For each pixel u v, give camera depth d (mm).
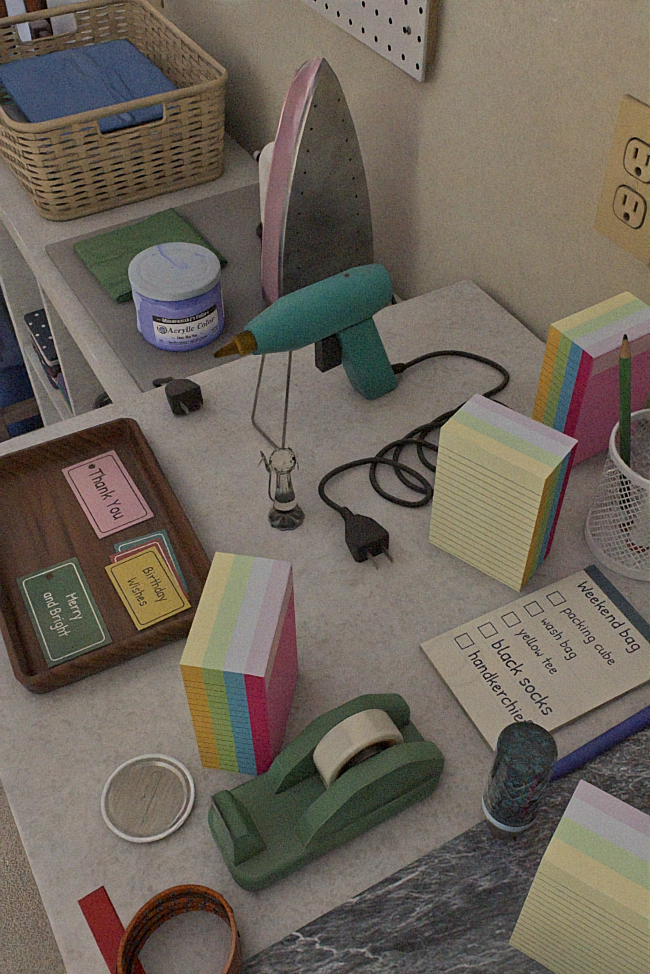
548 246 860
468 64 866
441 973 508
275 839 542
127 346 1027
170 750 601
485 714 610
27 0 3186
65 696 629
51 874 548
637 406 767
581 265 830
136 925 501
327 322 727
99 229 1190
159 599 673
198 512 741
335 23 1004
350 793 523
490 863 549
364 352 780
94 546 709
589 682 626
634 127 710
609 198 761
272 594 538
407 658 647
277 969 510
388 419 813
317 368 861
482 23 828
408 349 879
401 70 966
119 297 1075
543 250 869
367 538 695
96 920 529
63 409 1560
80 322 1077
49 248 1161
